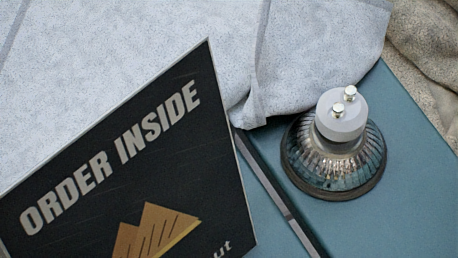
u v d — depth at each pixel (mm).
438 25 859
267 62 541
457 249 528
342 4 561
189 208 470
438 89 866
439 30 857
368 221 533
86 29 564
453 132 819
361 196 539
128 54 547
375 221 533
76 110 546
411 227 532
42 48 568
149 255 469
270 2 540
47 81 558
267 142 552
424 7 865
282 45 543
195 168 456
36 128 547
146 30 545
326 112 506
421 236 530
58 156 393
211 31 542
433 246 528
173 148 438
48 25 574
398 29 862
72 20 571
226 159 468
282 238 529
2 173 533
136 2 553
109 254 448
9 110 553
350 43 559
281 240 529
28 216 400
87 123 540
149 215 452
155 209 453
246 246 521
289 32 545
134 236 453
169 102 420
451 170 546
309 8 551
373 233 531
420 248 528
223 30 544
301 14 548
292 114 559
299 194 539
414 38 859
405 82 868
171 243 475
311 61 548
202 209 477
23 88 558
